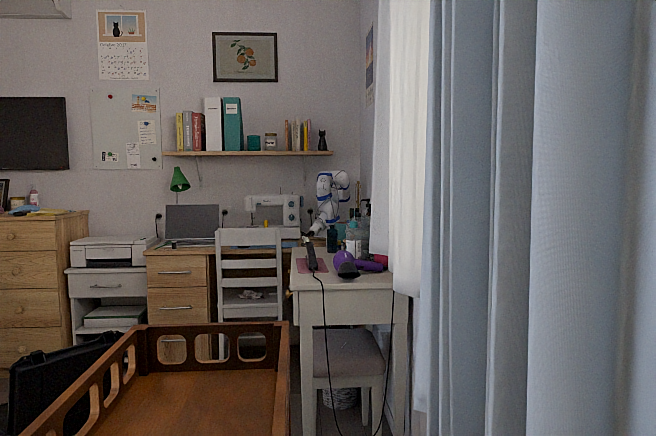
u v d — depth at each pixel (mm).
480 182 530
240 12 3094
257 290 2952
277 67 3121
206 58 3107
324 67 3159
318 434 2190
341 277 1794
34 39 3030
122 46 3061
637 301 338
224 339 2817
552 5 317
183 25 3079
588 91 318
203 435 975
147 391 1173
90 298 3017
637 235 338
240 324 1287
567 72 318
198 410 1078
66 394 887
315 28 3133
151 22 3065
